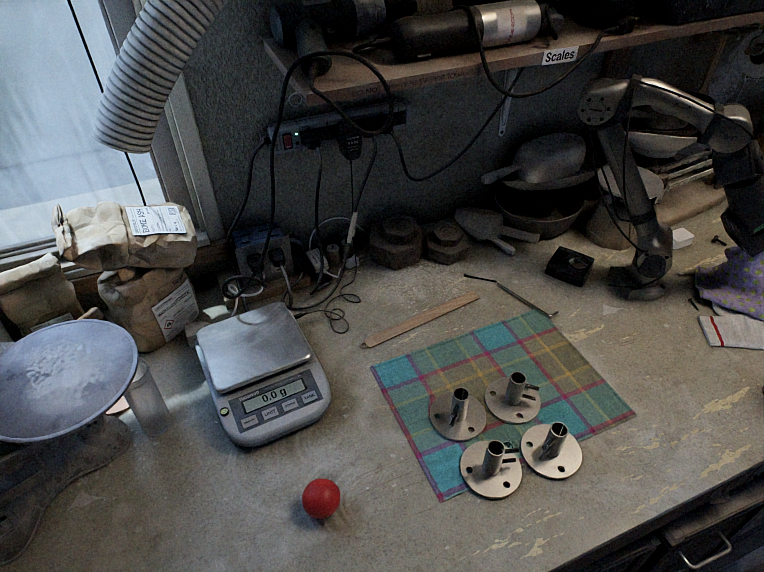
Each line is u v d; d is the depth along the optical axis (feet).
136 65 2.452
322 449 3.006
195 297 3.682
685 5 3.104
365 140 3.793
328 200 3.992
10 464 2.361
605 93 3.105
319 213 4.034
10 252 3.396
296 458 2.966
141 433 3.086
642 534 2.955
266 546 2.625
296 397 3.078
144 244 3.111
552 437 2.827
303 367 3.194
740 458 2.953
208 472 2.909
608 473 2.893
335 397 3.260
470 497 2.800
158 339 3.481
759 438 3.042
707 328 3.617
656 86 3.010
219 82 3.147
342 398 3.254
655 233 3.606
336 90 2.551
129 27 2.877
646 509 2.749
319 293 3.925
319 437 3.061
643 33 3.090
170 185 3.529
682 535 3.116
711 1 3.159
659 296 3.848
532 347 3.533
